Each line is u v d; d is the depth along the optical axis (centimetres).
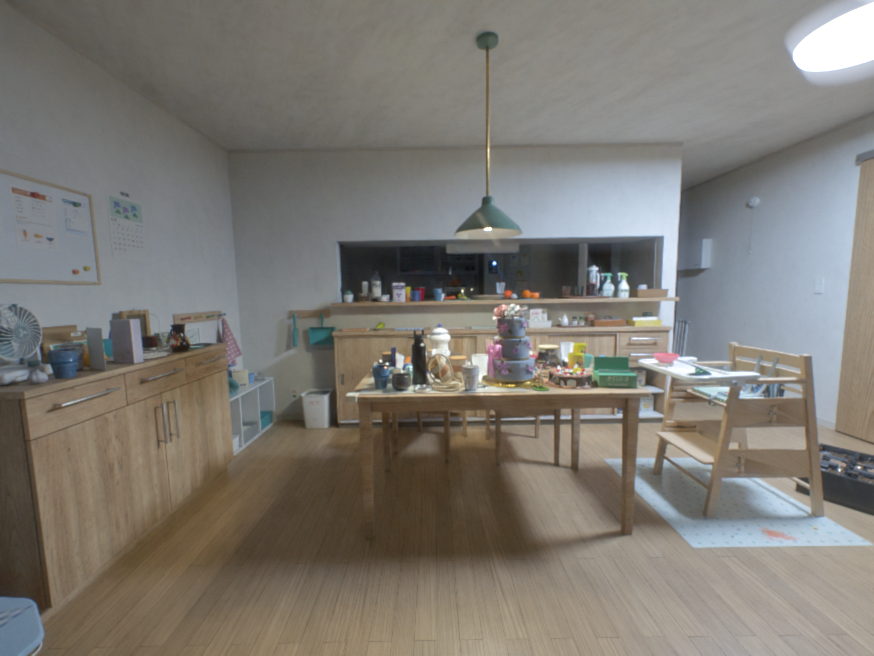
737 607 137.1
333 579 153.4
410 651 122.1
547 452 270.4
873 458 221.8
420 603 140.8
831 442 280.4
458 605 139.7
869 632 126.8
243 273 336.3
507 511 198.7
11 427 126.0
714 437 231.8
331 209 330.8
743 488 217.6
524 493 216.1
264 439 303.8
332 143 314.5
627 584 148.4
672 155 326.9
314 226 332.3
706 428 231.2
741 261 394.9
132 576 157.2
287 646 124.6
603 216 332.0
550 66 212.0
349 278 589.5
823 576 151.3
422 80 223.7
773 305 358.6
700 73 221.8
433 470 245.8
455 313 340.6
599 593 144.2
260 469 251.5
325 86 228.5
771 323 361.0
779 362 198.8
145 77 216.7
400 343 315.9
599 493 214.8
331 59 202.4
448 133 298.5
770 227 360.5
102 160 202.9
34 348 147.0
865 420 279.9
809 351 325.0
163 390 188.1
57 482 135.3
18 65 162.9
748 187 384.9
